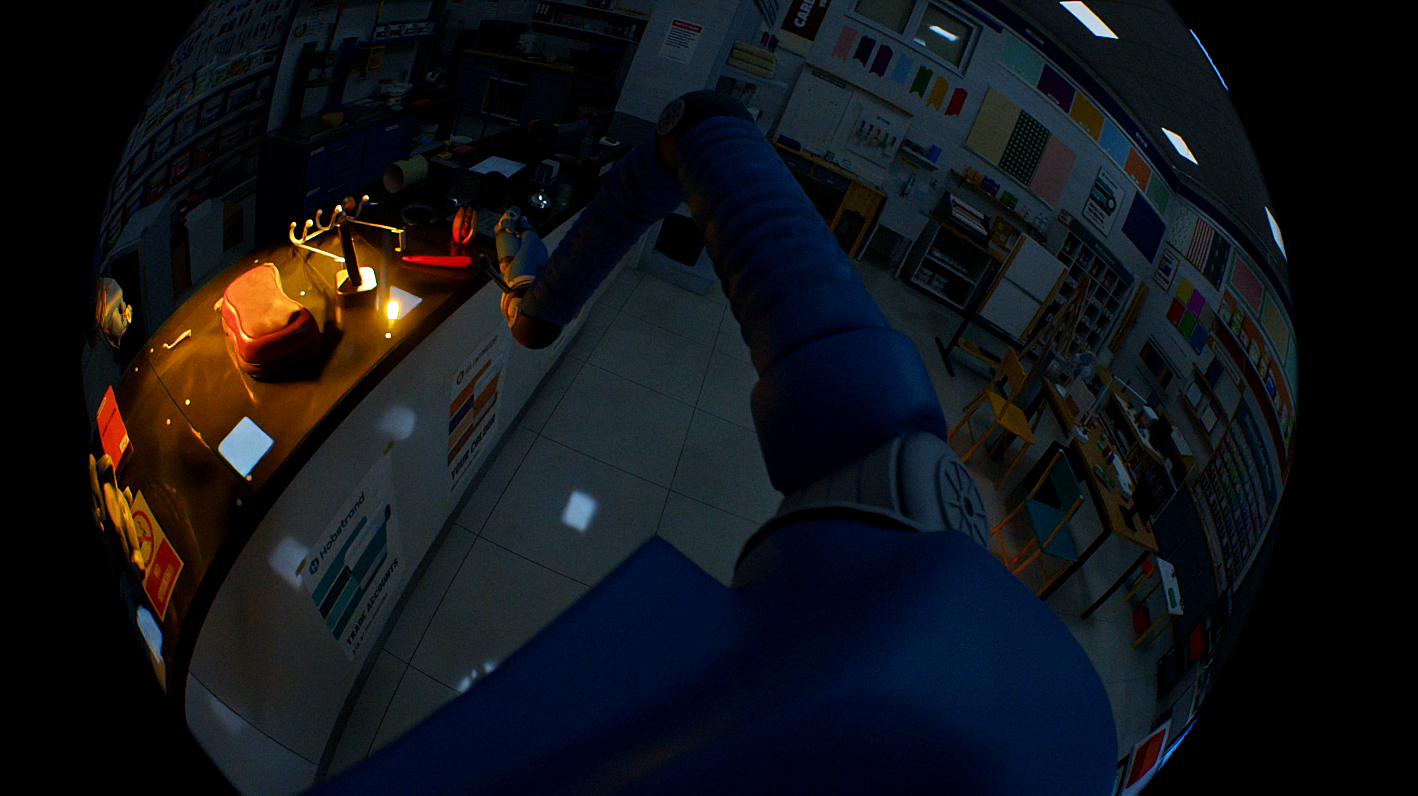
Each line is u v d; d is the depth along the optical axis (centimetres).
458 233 119.6
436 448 136.2
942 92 503.4
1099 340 558.6
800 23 497.4
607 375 273.7
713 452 256.4
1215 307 339.4
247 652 50.0
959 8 431.1
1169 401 432.0
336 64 217.2
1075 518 331.2
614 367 280.8
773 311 36.5
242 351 63.7
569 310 76.2
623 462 231.5
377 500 105.4
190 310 68.1
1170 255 461.4
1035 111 475.2
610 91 531.6
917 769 9.4
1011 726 10.0
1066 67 419.6
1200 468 328.9
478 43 534.7
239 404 62.4
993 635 13.0
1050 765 8.4
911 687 10.8
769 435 34.4
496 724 15.0
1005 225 569.0
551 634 19.1
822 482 32.1
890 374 30.7
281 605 65.3
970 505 28.1
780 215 40.4
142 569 24.0
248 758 33.1
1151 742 60.8
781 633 20.6
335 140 209.3
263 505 54.9
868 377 30.6
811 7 482.4
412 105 269.2
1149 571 247.4
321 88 217.5
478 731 14.5
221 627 42.3
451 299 105.7
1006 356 308.0
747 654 20.3
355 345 85.2
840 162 559.4
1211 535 261.4
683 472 239.4
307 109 215.8
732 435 271.1
